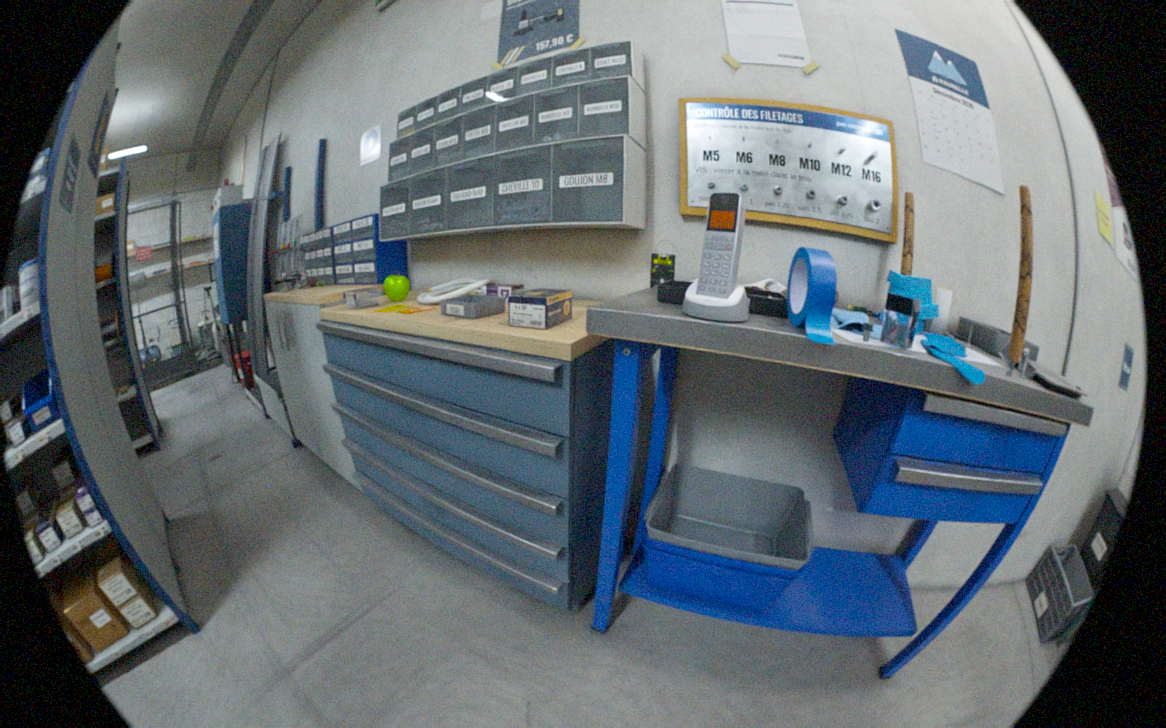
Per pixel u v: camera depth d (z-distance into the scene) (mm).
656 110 724
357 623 728
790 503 778
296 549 936
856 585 629
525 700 590
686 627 797
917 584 658
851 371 355
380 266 1157
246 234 1929
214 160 2877
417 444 825
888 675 408
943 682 260
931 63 295
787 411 801
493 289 936
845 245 624
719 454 922
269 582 754
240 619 562
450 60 917
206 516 908
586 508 746
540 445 602
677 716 526
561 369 568
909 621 442
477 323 677
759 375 814
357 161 1276
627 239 872
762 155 629
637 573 810
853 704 389
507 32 796
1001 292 403
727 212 425
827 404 744
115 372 965
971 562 523
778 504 795
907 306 316
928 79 329
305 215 1625
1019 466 230
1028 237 159
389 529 1143
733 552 609
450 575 980
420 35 930
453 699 566
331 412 1131
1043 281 288
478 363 613
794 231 676
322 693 465
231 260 1862
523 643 763
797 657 612
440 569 998
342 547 1008
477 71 892
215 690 271
